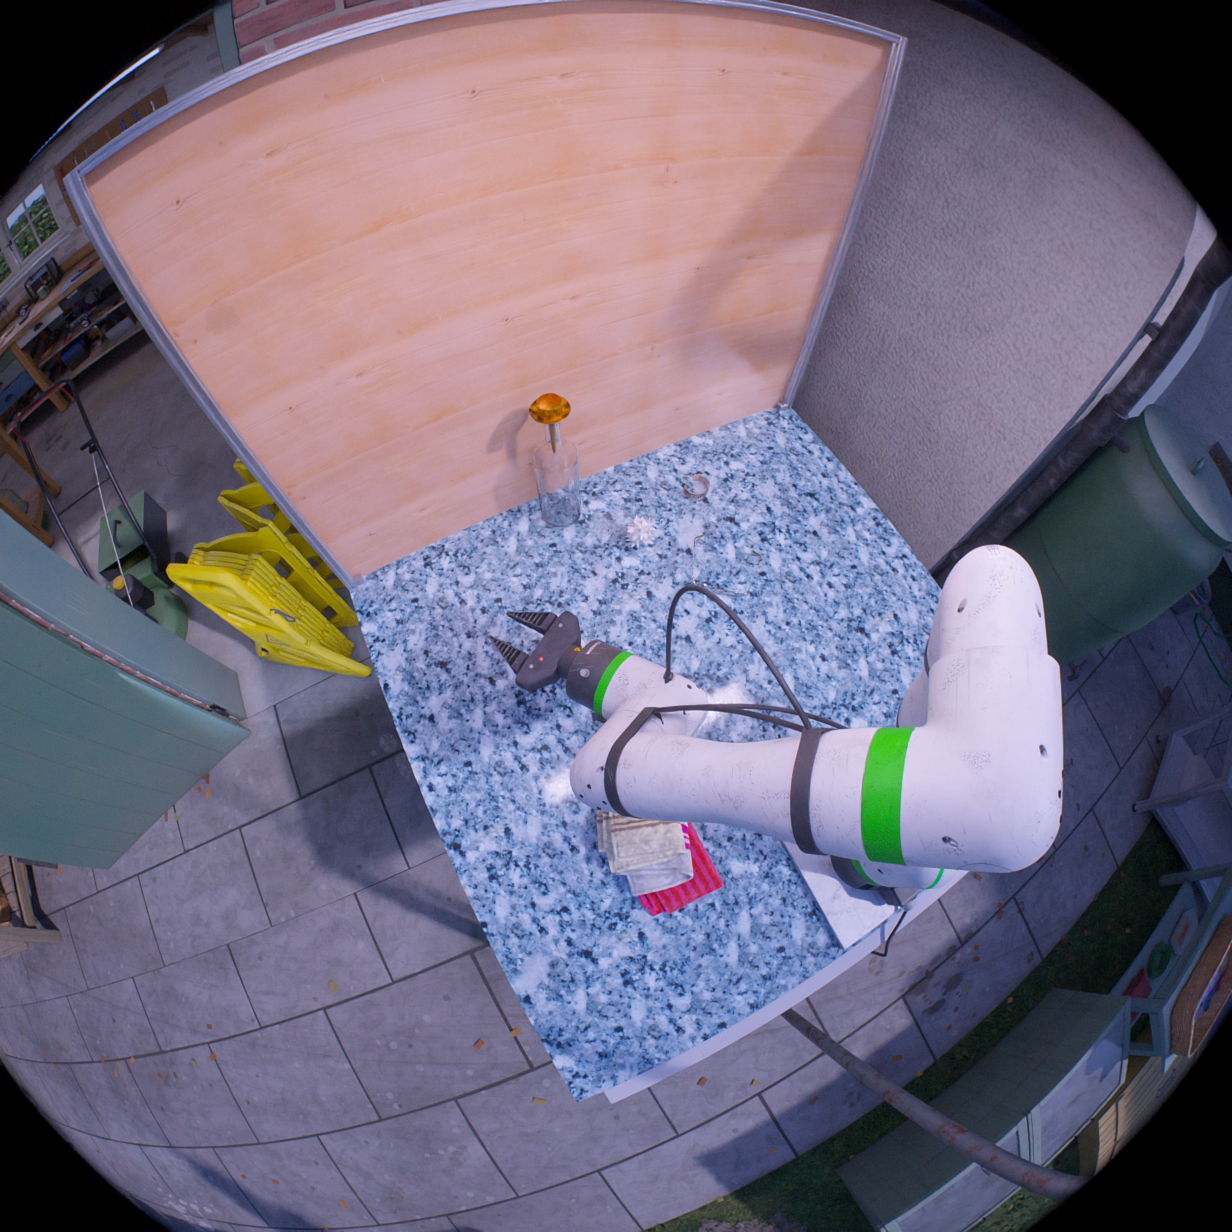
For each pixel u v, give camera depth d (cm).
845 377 159.0
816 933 83.0
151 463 246.0
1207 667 191.0
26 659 89.2
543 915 85.4
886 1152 115.2
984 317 101.7
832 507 117.8
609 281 76.8
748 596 108.7
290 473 78.8
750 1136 130.2
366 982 152.4
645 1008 78.8
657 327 90.2
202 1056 134.2
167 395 270.2
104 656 118.5
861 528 115.6
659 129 55.2
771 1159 125.6
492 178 53.8
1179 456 82.3
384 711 190.5
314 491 84.8
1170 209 36.7
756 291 91.4
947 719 38.6
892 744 40.9
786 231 80.0
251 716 191.0
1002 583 39.7
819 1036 112.7
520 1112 135.6
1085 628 120.6
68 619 102.9
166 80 147.1
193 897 159.9
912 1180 93.3
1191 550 81.1
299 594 158.6
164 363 285.9
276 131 35.8
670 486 119.7
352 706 191.2
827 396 171.7
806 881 85.4
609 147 55.6
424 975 154.4
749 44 44.7
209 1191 102.8
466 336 74.3
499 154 51.1
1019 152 64.3
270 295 53.0
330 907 162.2
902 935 156.3
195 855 166.5
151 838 167.8
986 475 125.8
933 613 107.1
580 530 115.1
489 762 95.9
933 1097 129.3
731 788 50.3
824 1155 124.3
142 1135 108.9
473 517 113.8
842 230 83.0
